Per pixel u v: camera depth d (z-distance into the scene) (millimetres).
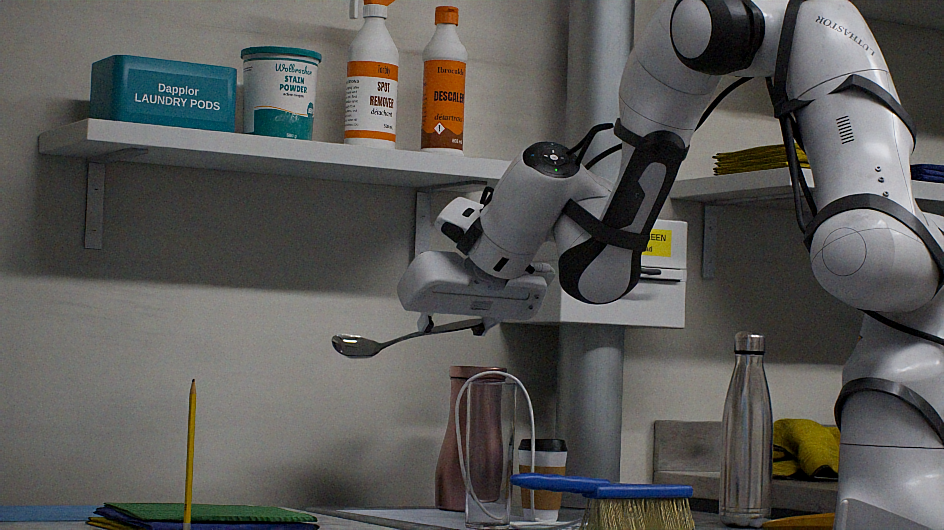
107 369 2573
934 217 1995
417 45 2825
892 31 3289
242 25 2687
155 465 2602
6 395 2504
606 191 2397
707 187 2953
